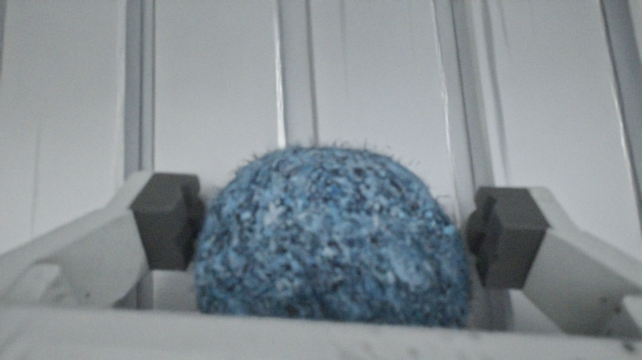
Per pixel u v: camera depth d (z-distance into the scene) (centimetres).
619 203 10.5
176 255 9.1
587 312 7.5
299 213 8.5
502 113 11.0
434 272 8.6
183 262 9.2
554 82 11.1
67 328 5.0
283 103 11.6
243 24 11.7
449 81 12.4
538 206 8.5
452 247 9.0
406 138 11.0
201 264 9.0
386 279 8.2
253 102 11.3
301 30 12.9
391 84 11.2
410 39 11.4
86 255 7.8
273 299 8.2
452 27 12.7
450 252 9.0
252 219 8.8
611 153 10.7
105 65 11.7
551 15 11.4
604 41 11.2
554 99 11.0
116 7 12.0
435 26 11.5
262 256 8.5
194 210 10.0
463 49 12.0
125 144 11.6
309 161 9.2
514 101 11.0
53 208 11.1
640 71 11.2
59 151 11.4
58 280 6.7
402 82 11.2
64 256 7.4
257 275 8.4
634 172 11.7
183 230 9.3
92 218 8.1
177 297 10.6
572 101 10.9
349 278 8.2
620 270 6.9
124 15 12.1
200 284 9.0
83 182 11.2
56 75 11.7
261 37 11.6
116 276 8.5
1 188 11.3
